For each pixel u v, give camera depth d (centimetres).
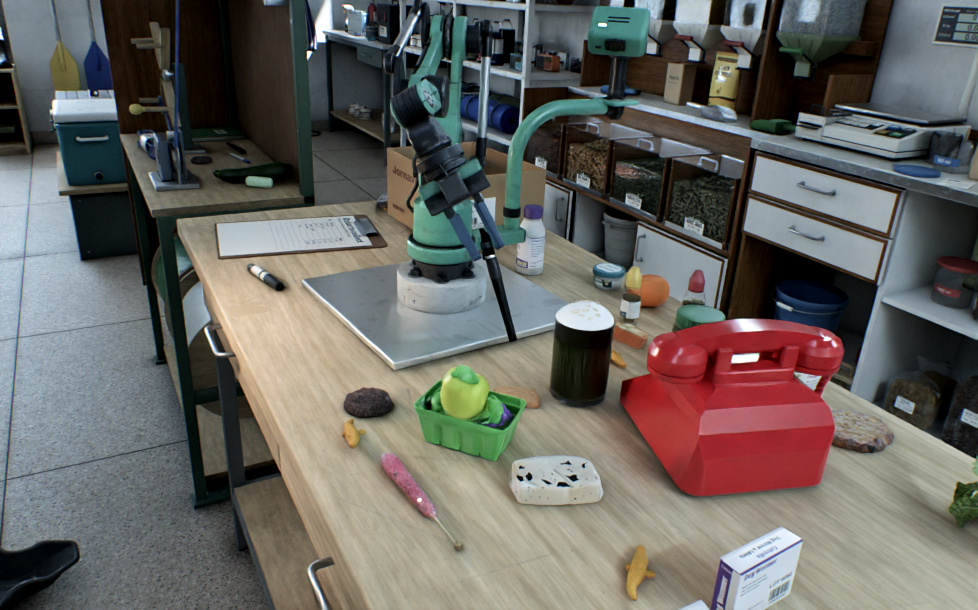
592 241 380.1
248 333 109.9
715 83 330.7
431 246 115.2
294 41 172.2
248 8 218.3
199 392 193.8
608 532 73.2
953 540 74.4
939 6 259.0
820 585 67.9
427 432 84.9
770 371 78.9
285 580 153.8
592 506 76.8
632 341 111.0
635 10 117.9
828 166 234.8
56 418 240.3
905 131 232.5
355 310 116.1
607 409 94.6
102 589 175.4
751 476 78.2
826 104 274.5
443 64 582.3
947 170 222.6
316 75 686.3
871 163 227.1
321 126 704.6
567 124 365.2
